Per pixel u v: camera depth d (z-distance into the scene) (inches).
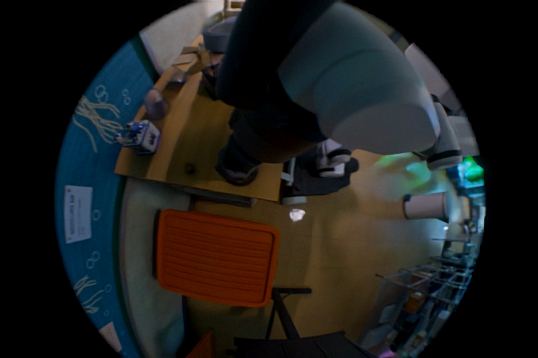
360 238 55.36
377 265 56.10
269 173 13.54
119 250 13.54
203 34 5.79
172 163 12.23
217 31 6.78
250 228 24.23
